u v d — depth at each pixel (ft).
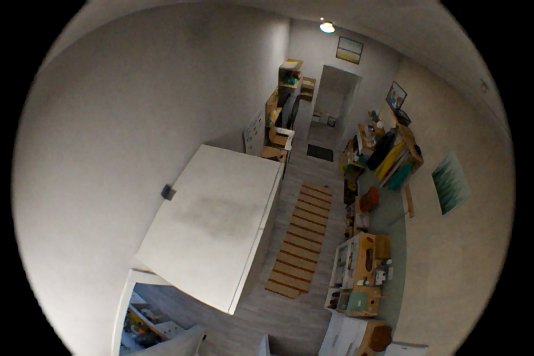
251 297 6.751
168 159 2.128
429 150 3.531
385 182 6.359
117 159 1.239
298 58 7.681
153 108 1.530
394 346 1.690
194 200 2.203
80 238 0.785
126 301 1.340
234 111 3.813
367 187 8.810
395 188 5.593
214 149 2.765
